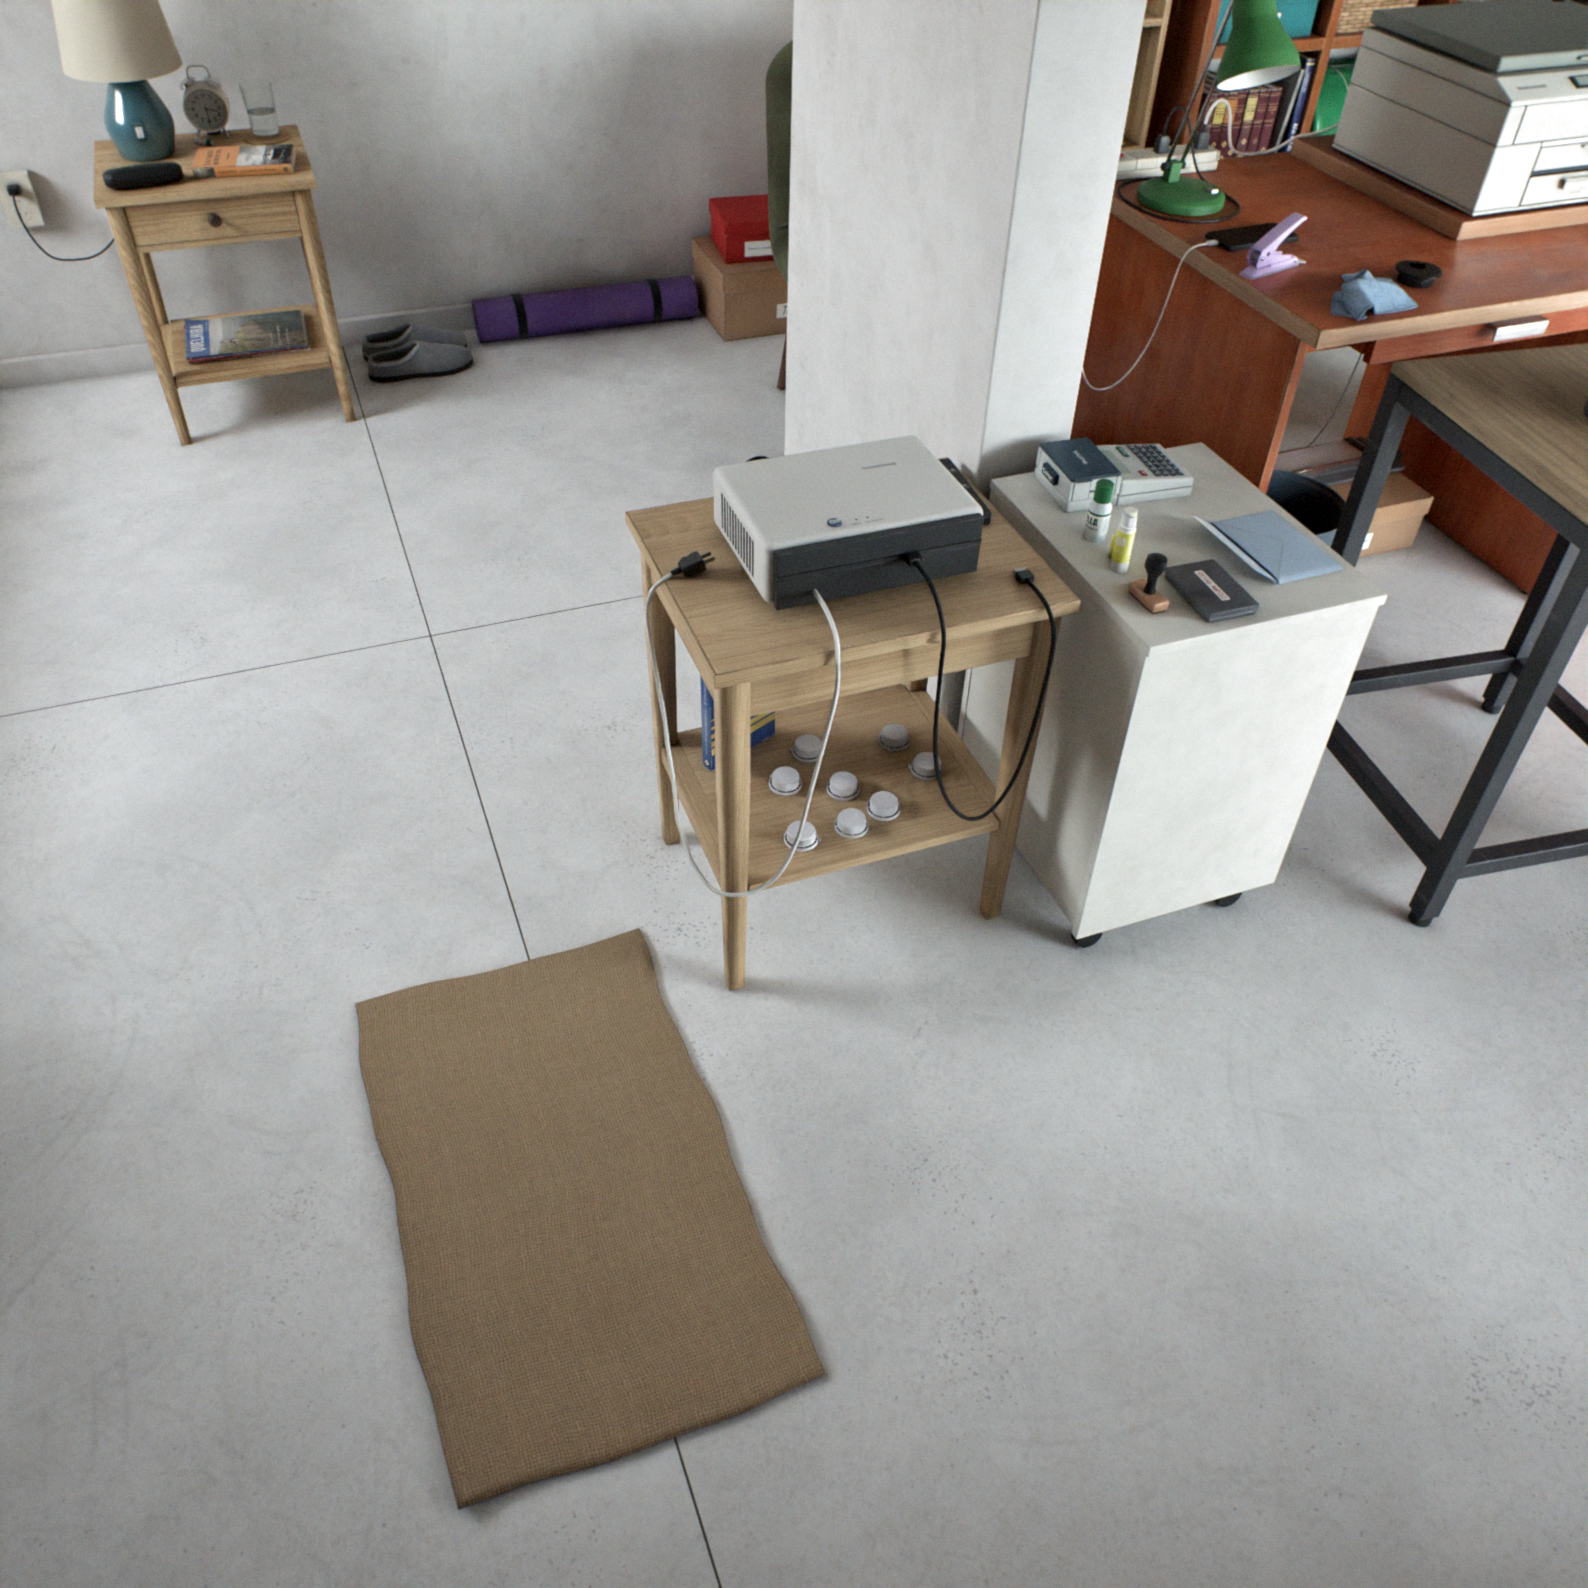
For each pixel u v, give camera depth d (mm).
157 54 2858
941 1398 1605
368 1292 1684
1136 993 2070
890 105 1993
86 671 2588
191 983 2036
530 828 2302
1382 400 2069
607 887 2205
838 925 2157
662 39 3472
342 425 3335
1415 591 2912
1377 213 2506
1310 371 3704
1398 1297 1715
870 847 1976
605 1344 1639
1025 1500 1523
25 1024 1972
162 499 3057
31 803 2315
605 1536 1484
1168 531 1886
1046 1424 1586
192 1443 1545
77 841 2251
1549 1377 1643
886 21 1946
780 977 2075
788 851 1966
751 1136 1865
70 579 2814
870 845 1979
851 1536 1491
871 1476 1538
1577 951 2157
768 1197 1796
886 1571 1465
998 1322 1676
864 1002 2043
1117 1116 1904
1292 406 3545
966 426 1994
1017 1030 2011
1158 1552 1487
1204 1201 1808
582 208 3672
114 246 3327
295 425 3328
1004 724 2126
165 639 2669
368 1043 1954
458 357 3544
